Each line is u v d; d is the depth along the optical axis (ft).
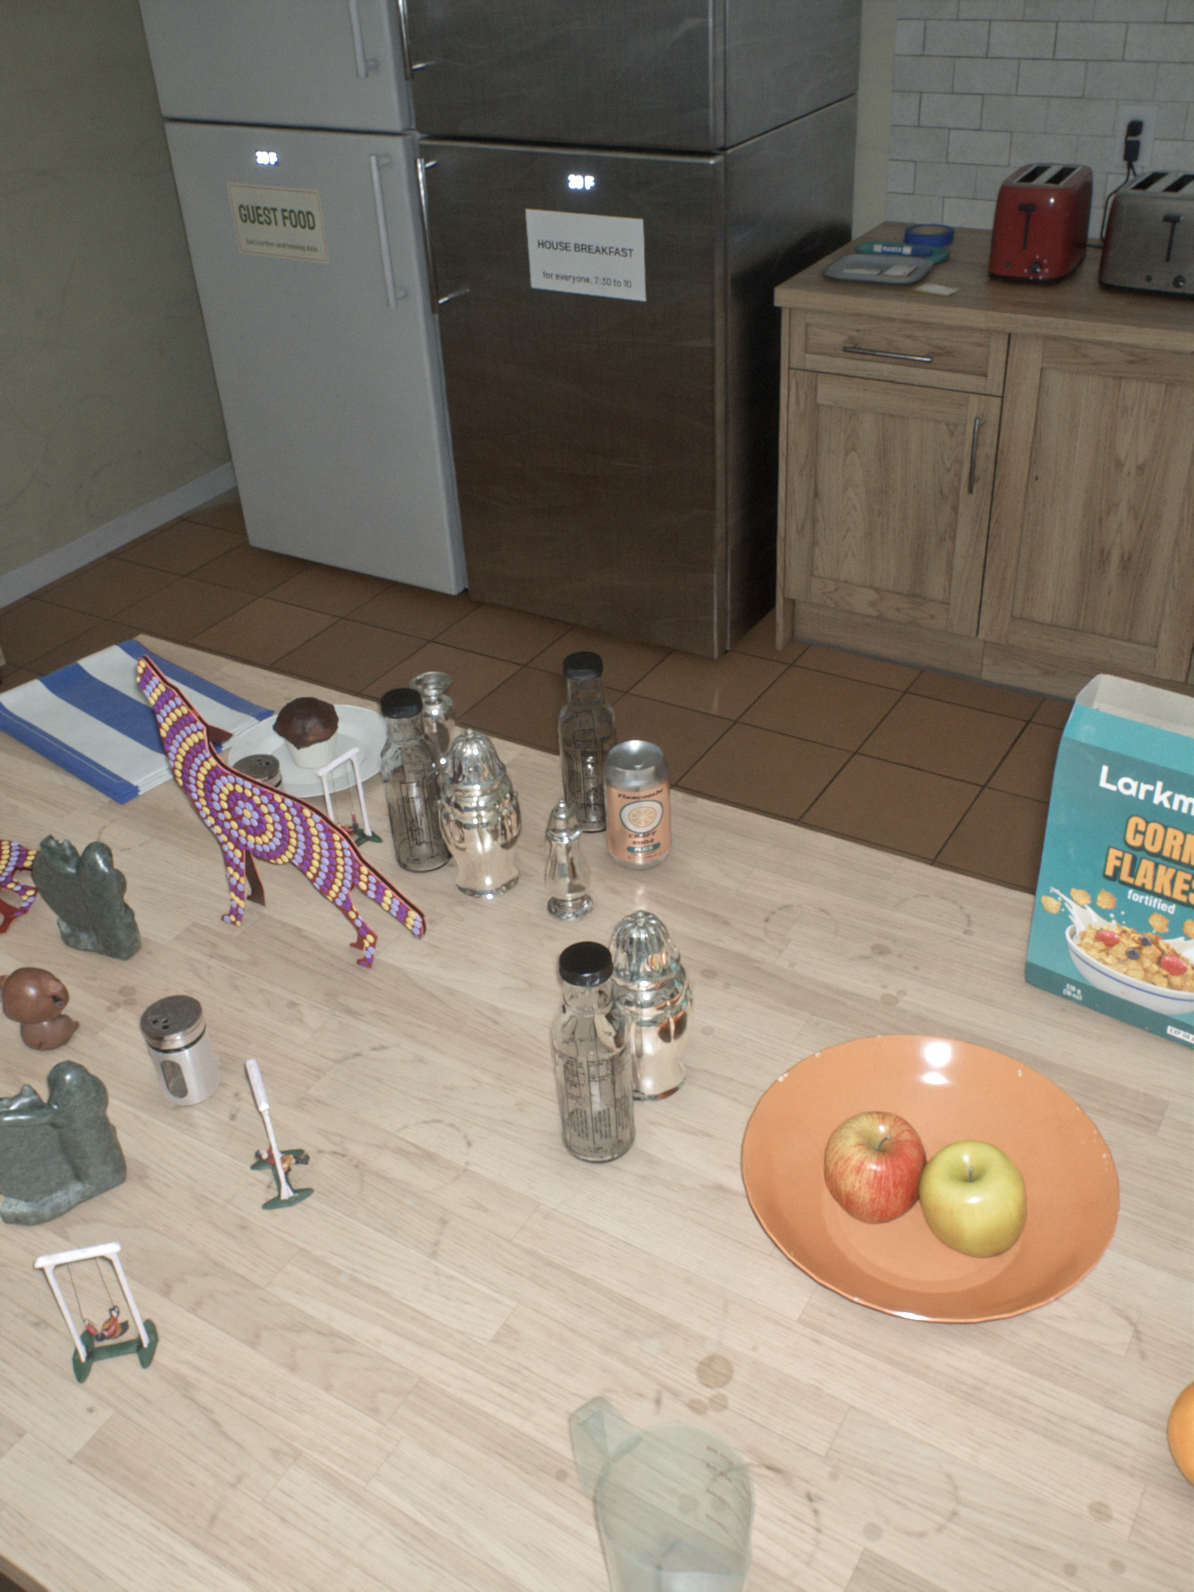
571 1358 3.343
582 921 4.639
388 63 10.546
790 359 10.707
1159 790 3.698
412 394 12.022
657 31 9.373
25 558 13.714
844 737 10.958
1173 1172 3.687
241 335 12.710
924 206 11.516
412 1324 3.442
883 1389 3.236
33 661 12.680
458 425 11.931
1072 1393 3.203
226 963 4.565
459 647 12.462
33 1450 3.228
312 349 12.353
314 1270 3.585
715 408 10.586
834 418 10.792
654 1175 3.772
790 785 10.474
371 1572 2.963
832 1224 3.574
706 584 11.424
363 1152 3.891
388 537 13.024
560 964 3.518
